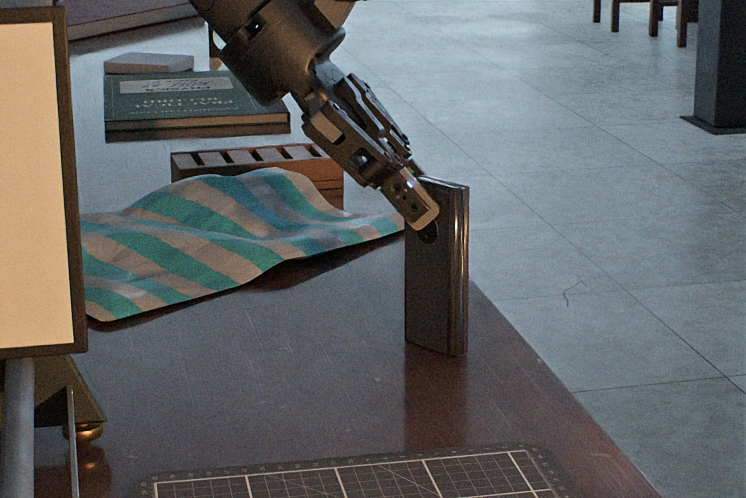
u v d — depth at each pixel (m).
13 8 0.473
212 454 0.840
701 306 3.637
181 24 2.374
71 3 2.442
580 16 8.234
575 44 7.337
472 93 6.170
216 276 1.133
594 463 0.827
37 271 0.497
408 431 0.870
